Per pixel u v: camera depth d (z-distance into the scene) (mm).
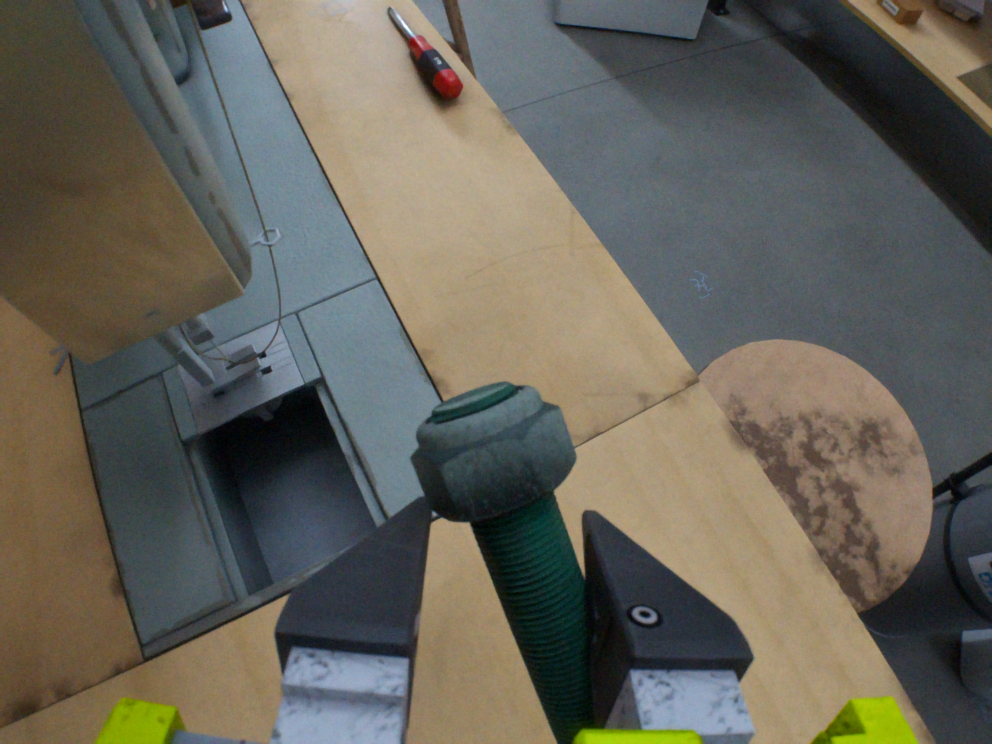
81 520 262
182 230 167
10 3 93
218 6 329
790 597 265
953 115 1604
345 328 313
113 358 299
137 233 159
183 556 258
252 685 238
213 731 228
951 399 1170
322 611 109
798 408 593
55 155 125
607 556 143
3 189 123
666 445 295
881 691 246
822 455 572
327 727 95
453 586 261
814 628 259
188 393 293
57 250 147
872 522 544
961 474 714
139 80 130
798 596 265
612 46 1605
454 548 268
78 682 231
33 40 101
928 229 1379
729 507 282
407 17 436
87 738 221
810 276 1286
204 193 171
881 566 525
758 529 278
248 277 213
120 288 172
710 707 103
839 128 1519
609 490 284
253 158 364
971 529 665
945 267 1328
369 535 139
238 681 238
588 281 335
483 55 1556
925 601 752
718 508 282
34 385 291
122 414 286
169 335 243
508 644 252
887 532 540
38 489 267
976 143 1555
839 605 263
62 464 273
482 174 366
